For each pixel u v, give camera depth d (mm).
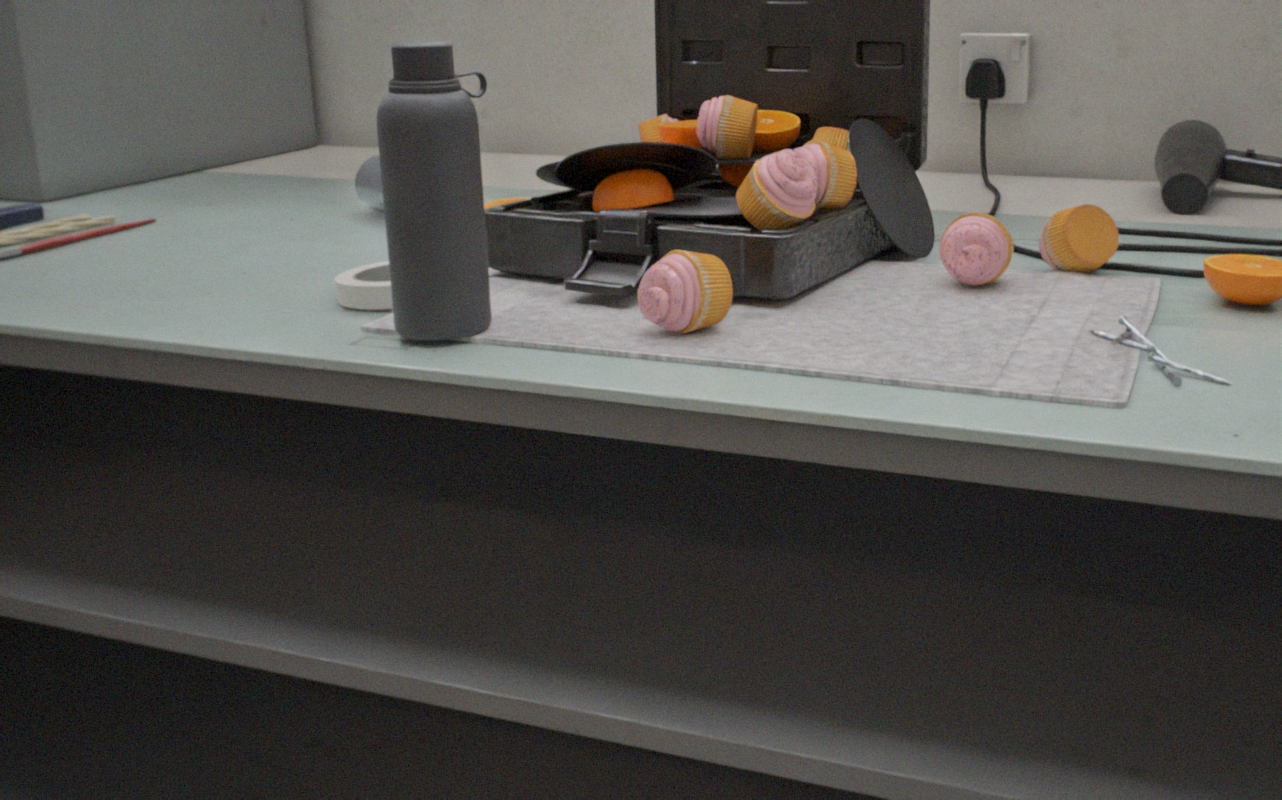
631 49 1784
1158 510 1266
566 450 1439
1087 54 1583
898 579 1131
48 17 1513
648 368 879
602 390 840
